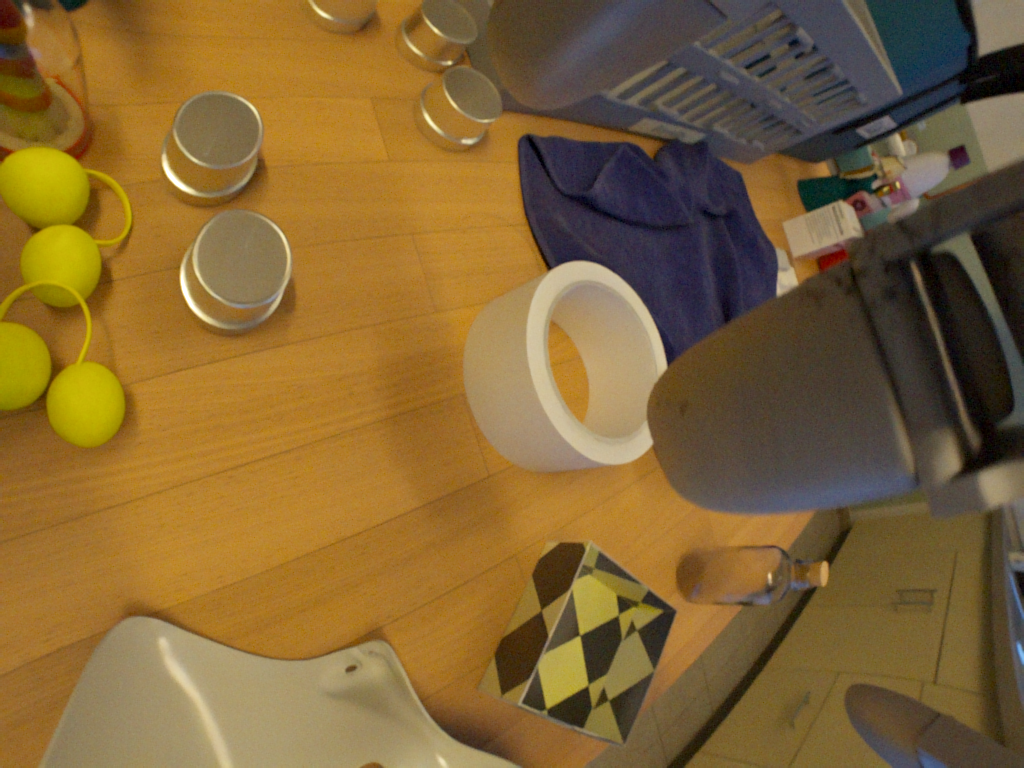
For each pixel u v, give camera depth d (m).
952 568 1.778
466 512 0.259
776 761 1.280
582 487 0.308
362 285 0.249
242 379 0.207
